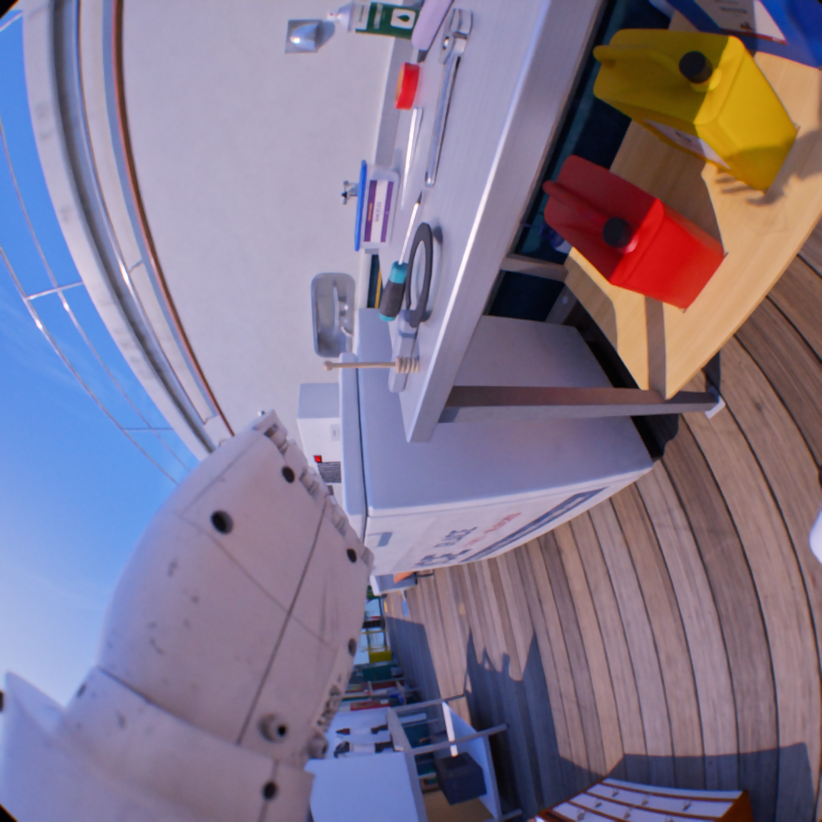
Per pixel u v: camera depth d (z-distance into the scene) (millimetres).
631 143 480
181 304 1114
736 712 322
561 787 838
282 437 109
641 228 347
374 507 548
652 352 567
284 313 1303
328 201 935
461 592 2572
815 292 302
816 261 278
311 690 54
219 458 76
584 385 868
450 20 146
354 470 592
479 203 183
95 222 666
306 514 94
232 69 464
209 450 2121
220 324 1262
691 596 630
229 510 64
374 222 509
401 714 3852
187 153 638
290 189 864
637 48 176
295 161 786
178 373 1435
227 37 368
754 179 225
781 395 431
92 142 431
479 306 257
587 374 904
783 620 319
